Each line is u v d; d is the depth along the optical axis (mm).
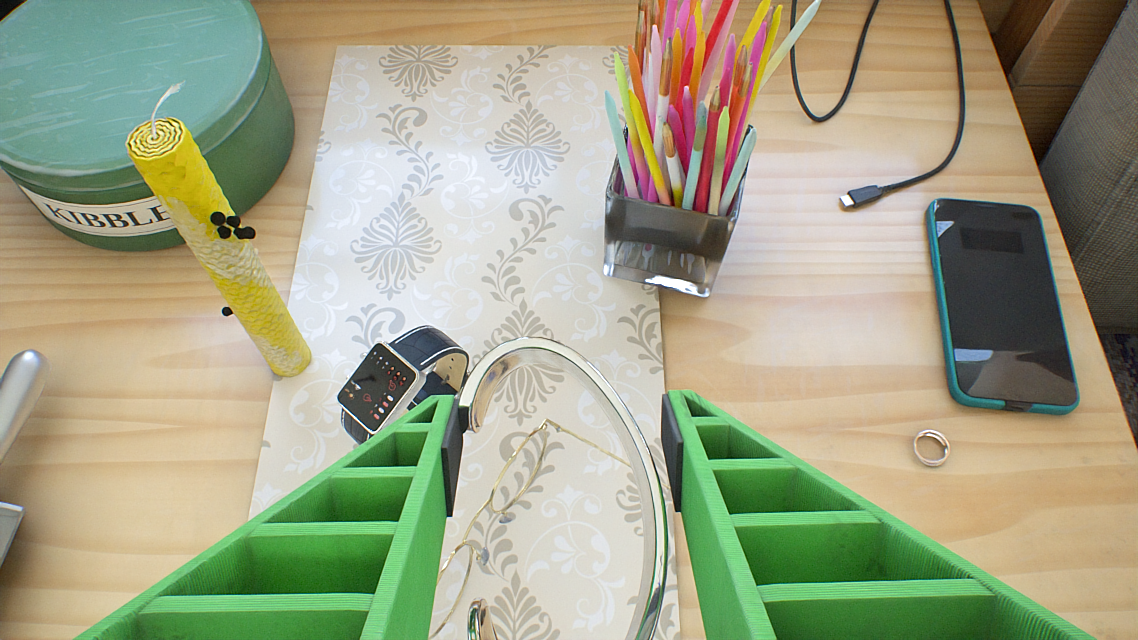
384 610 91
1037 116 685
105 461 487
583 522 465
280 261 555
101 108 510
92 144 496
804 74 639
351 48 649
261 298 439
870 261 554
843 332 528
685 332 528
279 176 591
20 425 472
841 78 637
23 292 544
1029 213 560
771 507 124
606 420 495
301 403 501
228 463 486
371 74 635
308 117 618
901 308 537
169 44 537
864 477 481
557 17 670
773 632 86
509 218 568
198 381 512
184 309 537
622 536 461
